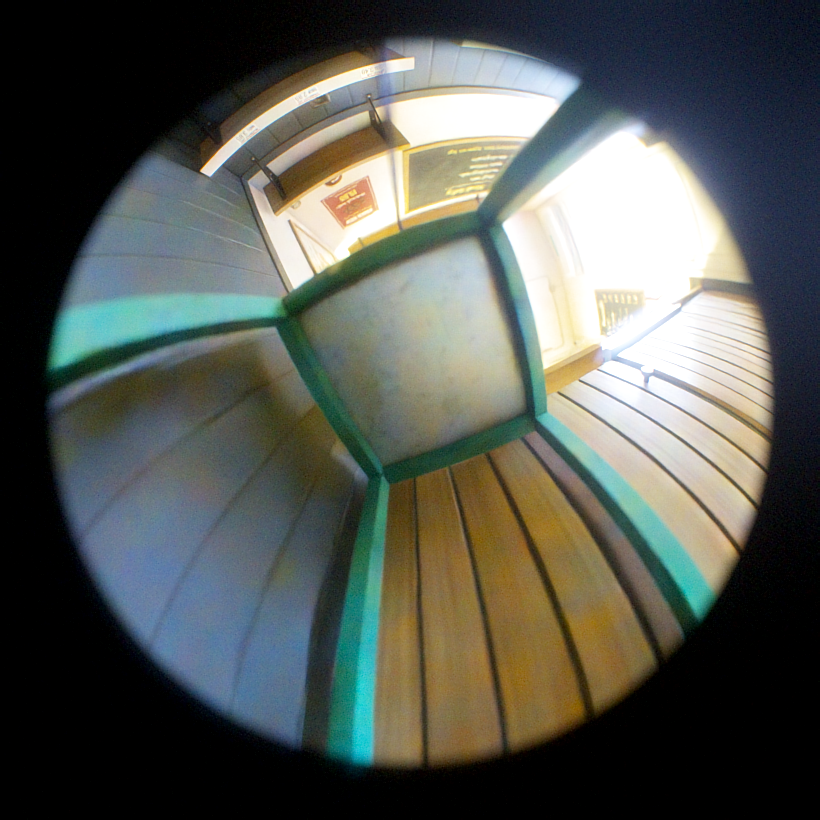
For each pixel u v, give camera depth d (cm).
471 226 19.6
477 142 38.3
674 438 12.7
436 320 28.9
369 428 37.1
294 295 23.4
